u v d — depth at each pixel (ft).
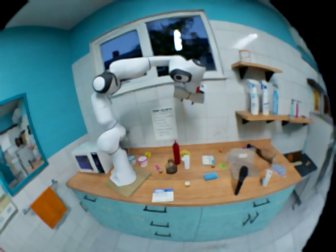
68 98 3.329
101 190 2.573
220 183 2.017
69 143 3.433
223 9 1.166
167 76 2.893
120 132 2.342
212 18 1.535
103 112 1.984
